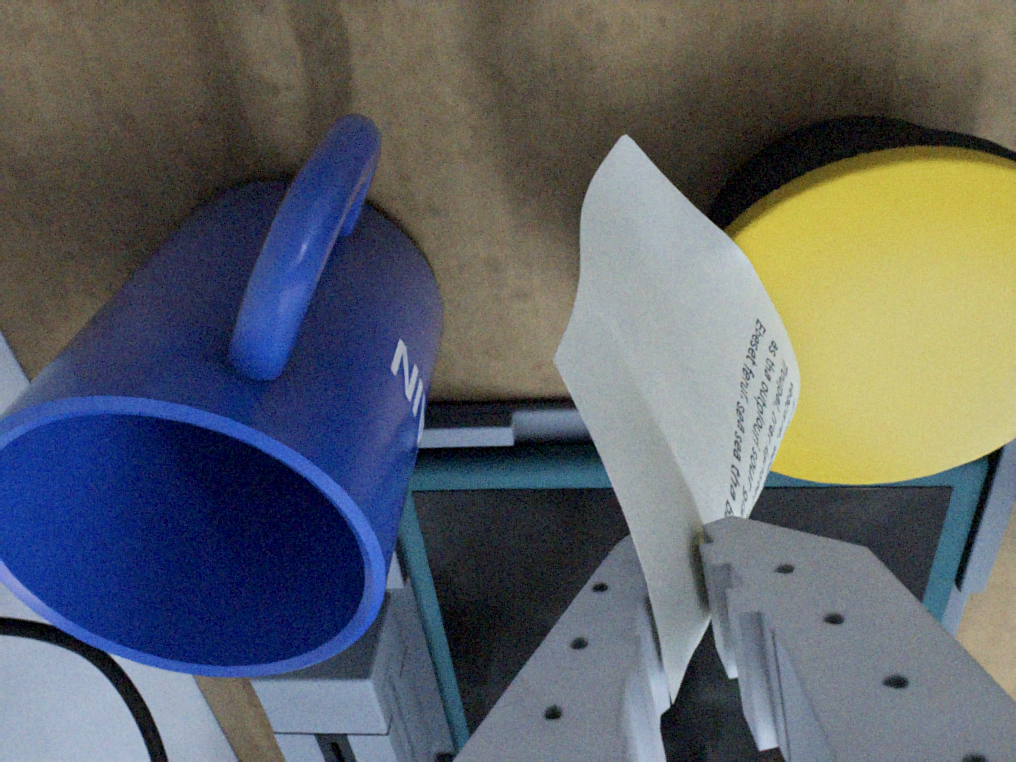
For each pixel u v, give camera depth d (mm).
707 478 120
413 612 321
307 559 212
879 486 247
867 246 164
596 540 270
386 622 306
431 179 220
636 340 120
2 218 238
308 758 318
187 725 369
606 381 95
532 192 220
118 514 206
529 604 292
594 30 195
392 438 179
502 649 309
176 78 210
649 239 151
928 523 253
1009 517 257
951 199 157
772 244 165
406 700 330
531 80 202
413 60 202
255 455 241
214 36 203
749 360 156
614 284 125
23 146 224
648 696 89
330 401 164
